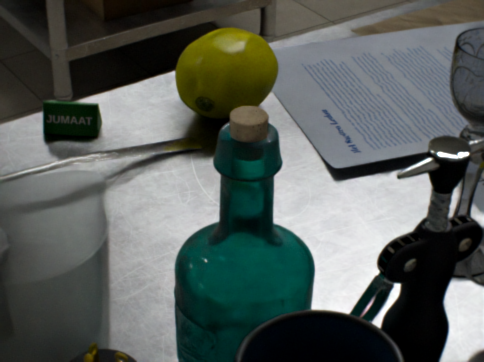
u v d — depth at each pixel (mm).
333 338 488
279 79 853
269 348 483
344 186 727
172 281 637
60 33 2293
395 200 714
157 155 756
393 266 506
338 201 712
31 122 792
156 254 659
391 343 462
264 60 772
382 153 756
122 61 2672
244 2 2565
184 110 810
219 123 795
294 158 756
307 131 785
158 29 2454
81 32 2394
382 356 471
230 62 753
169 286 633
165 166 744
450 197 501
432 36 927
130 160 750
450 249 513
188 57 767
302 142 774
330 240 675
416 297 531
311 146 770
